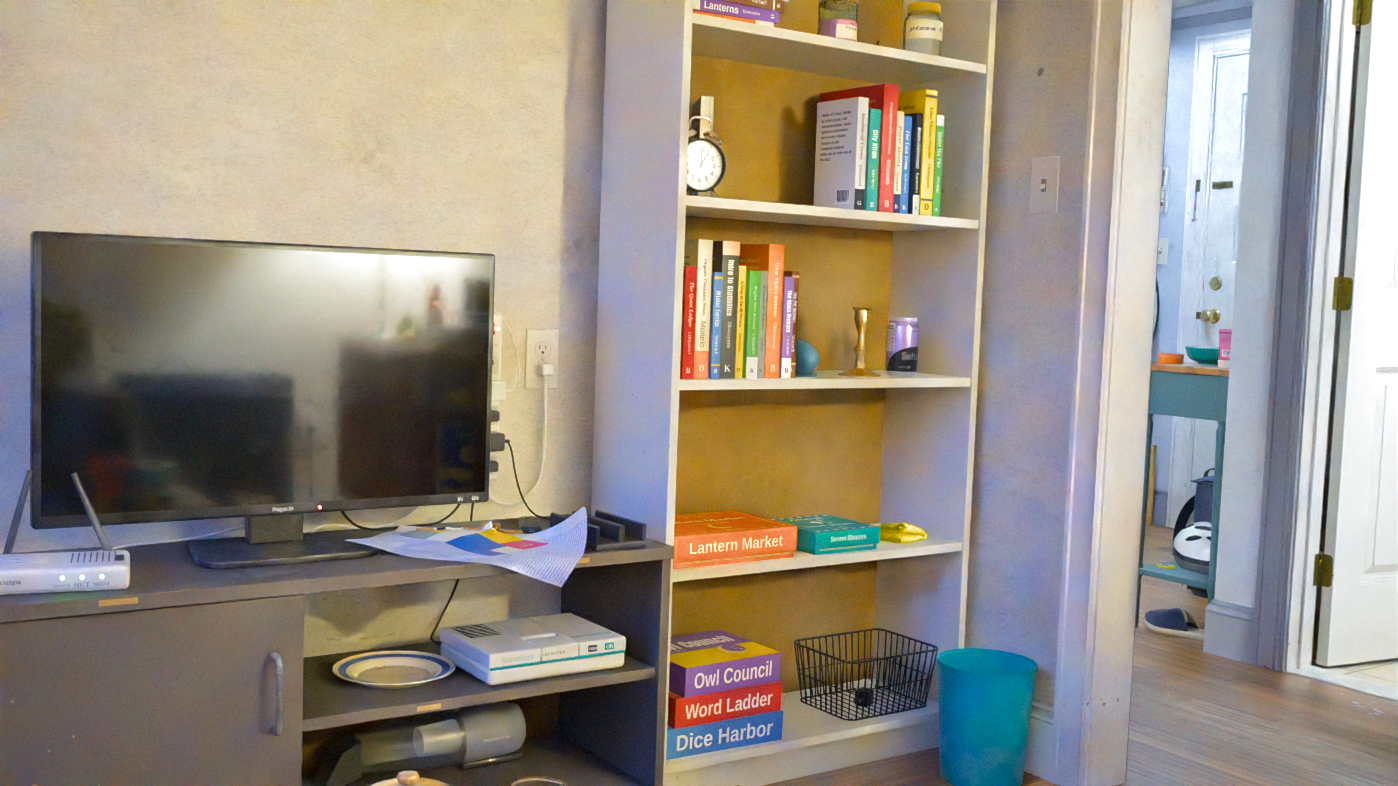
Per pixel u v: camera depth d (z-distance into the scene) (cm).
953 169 289.3
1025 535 280.8
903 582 303.4
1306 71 356.1
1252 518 372.1
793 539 264.4
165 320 203.2
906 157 275.0
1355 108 359.5
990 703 264.3
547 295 261.4
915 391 299.6
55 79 210.2
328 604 241.7
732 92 277.6
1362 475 367.0
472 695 217.6
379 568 207.7
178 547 218.1
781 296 259.6
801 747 267.7
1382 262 363.6
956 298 289.0
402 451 226.0
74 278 195.7
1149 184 264.3
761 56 270.9
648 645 238.7
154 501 204.4
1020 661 278.2
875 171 270.3
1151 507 604.5
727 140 277.9
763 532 260.1
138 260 200.4
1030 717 278.2
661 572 235.0
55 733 181.7
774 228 286.4
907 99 279.3
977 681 264.4
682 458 277.9
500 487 259.1
